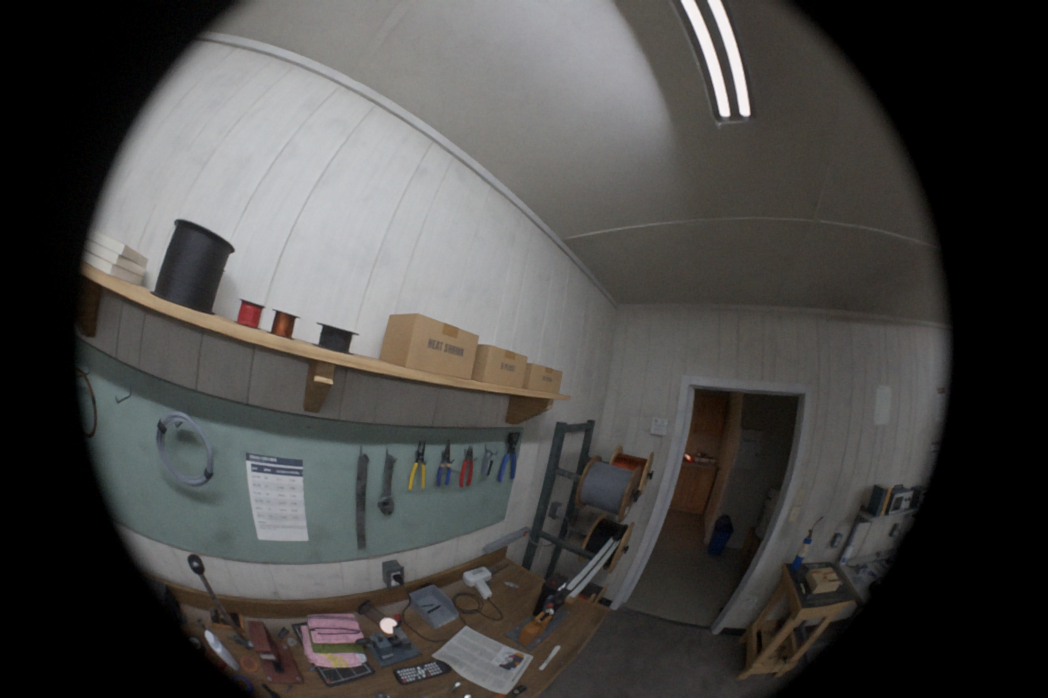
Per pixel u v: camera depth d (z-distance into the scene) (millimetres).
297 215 420
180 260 131
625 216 961
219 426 275
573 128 595
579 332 1506
